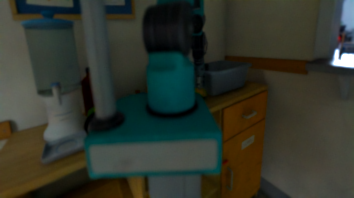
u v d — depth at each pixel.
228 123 0.924
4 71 0.722
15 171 0.510
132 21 0.993
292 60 1.025
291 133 1.099
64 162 0.531
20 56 0.743
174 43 0.376
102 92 0.361
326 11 0.861
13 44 0.725
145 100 0.524
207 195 0.956
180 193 0.407
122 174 0.349
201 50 0.819
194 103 0.464
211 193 0.975
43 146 0.628
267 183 1.292
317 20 0.907
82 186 0.955
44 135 0.667
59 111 0.654
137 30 1.018
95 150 0.338
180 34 0.361
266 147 1.268
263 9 1.151
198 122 0.364
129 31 0.992
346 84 0.790
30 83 0.776
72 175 0.922
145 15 0.399
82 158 0.543
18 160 0.560
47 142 0.652
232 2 1.360
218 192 1.006
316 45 0.915
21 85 0.760
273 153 1.226
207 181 1.044
